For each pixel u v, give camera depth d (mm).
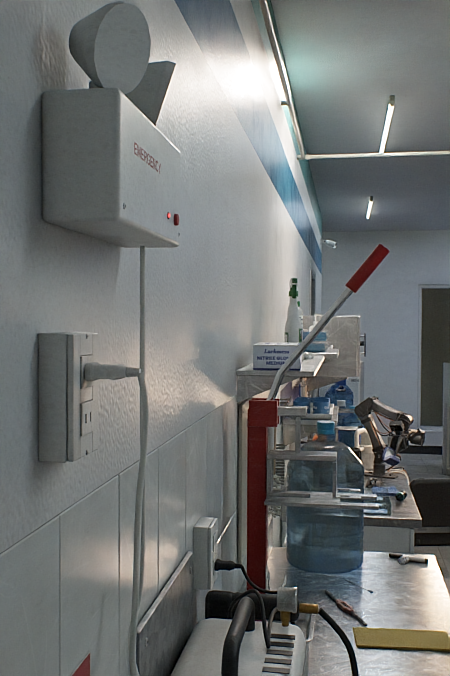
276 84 2982
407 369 9687
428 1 2737
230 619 1312
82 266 807
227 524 1836
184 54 1303
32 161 676
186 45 1318
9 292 633
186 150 1324
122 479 959
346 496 1759
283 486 3324
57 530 743
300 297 4684
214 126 1601
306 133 4676
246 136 2110
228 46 1785
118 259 934
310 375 1902
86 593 830
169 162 872
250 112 2191
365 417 4128
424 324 11562
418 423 9730
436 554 5520
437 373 11548
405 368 9691
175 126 1238
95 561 859
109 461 909
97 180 683
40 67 692
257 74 2358
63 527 761
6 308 627
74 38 720
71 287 775
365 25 2963
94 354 743
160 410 1158
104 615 893
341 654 1919
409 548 3269
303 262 4972
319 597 2313
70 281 772
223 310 1739
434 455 9593
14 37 638
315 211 6799
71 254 774
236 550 1985
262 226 2529
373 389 9761
